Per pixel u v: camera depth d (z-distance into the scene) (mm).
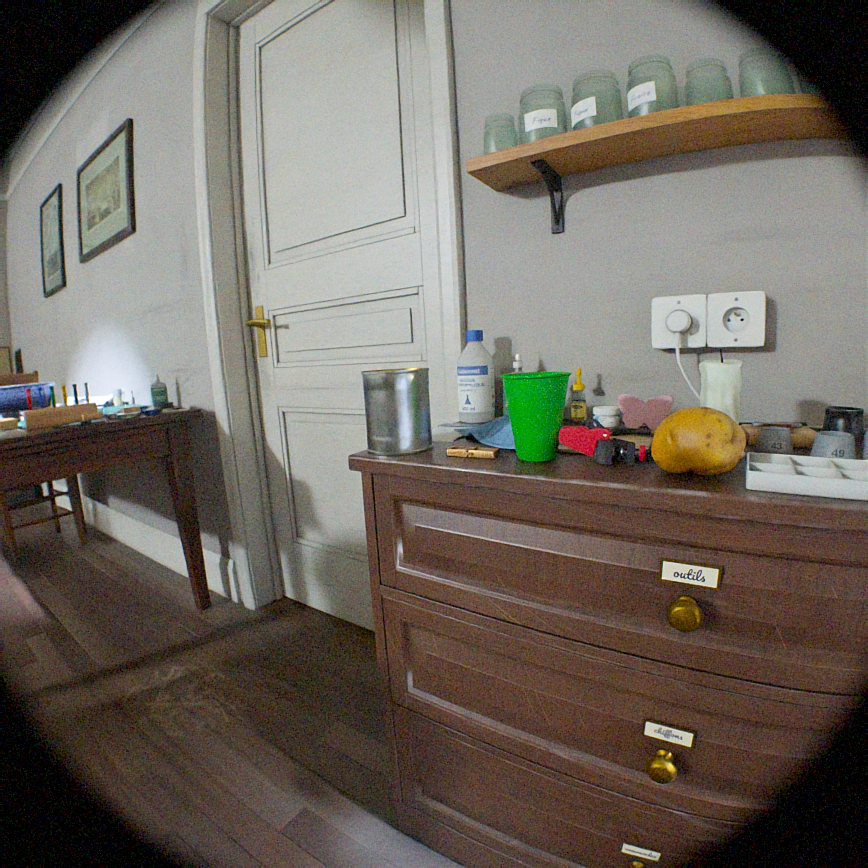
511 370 898
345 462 1365
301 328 1374
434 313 1098
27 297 2703
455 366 949
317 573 1524
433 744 669
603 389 807
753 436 548
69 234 2094
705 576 412
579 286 799
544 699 536
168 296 1577
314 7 1143
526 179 787
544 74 759
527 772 569
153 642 1371
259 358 1502
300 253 1334
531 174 764
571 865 559
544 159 699
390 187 1114
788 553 370
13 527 1902
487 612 560
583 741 518
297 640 1392
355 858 701
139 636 1401
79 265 2051
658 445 440
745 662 401
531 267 841
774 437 473
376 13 1044
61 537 2291
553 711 532
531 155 683
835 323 596
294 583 1609
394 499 618
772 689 388
